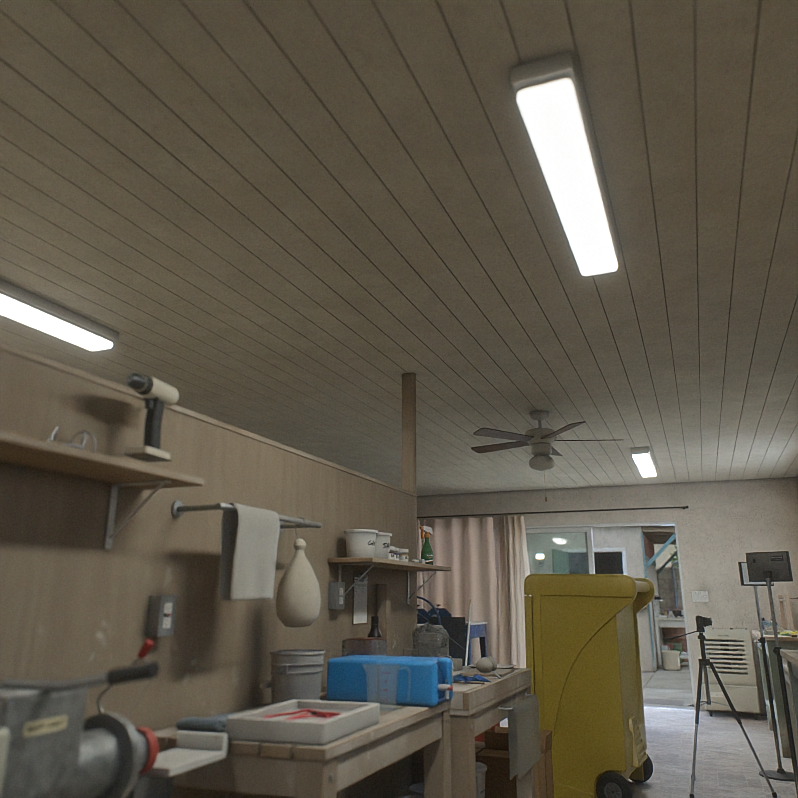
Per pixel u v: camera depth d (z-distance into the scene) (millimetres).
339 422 5793
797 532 8138
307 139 2236
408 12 1759
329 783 1882
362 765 2078
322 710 2306
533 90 1914
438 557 9455
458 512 9618
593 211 2458
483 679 3179
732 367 4416
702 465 7603
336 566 3300
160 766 1770
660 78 1981
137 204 2607
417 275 3165
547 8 1749
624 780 4194
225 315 3615
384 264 3062
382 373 4536
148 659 2146
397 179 2445
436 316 3622
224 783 1958
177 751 1941
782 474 8116
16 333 3871
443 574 9435
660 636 14216
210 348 4090
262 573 2376
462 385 4788
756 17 1783
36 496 1837
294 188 2500
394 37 1835
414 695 2608
